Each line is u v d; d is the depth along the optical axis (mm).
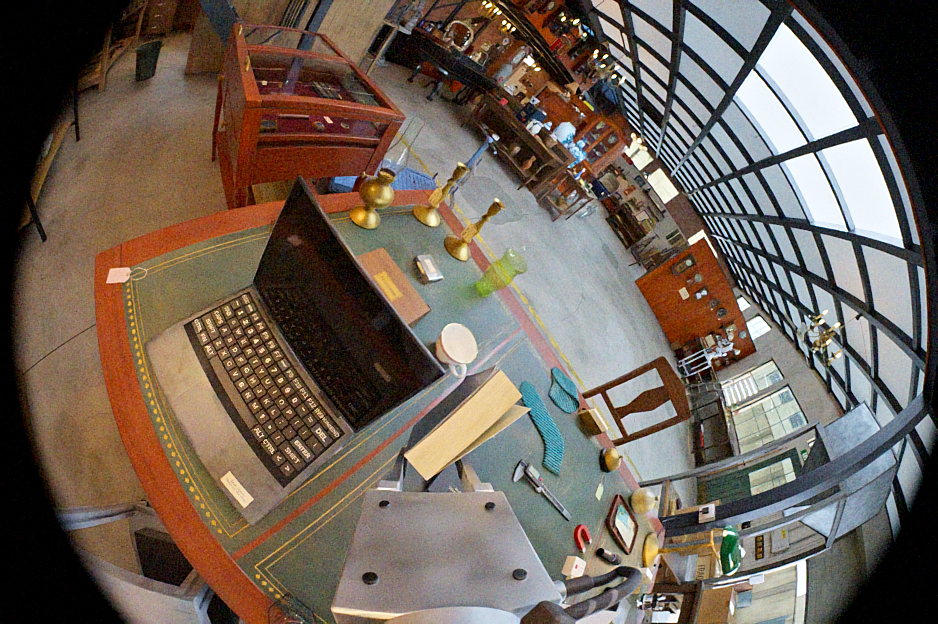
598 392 1372
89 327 304
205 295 306
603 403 2474
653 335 5357
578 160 3927
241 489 223
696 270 5582
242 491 223
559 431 704
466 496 137
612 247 6764
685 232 9188
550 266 3167
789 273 2990
